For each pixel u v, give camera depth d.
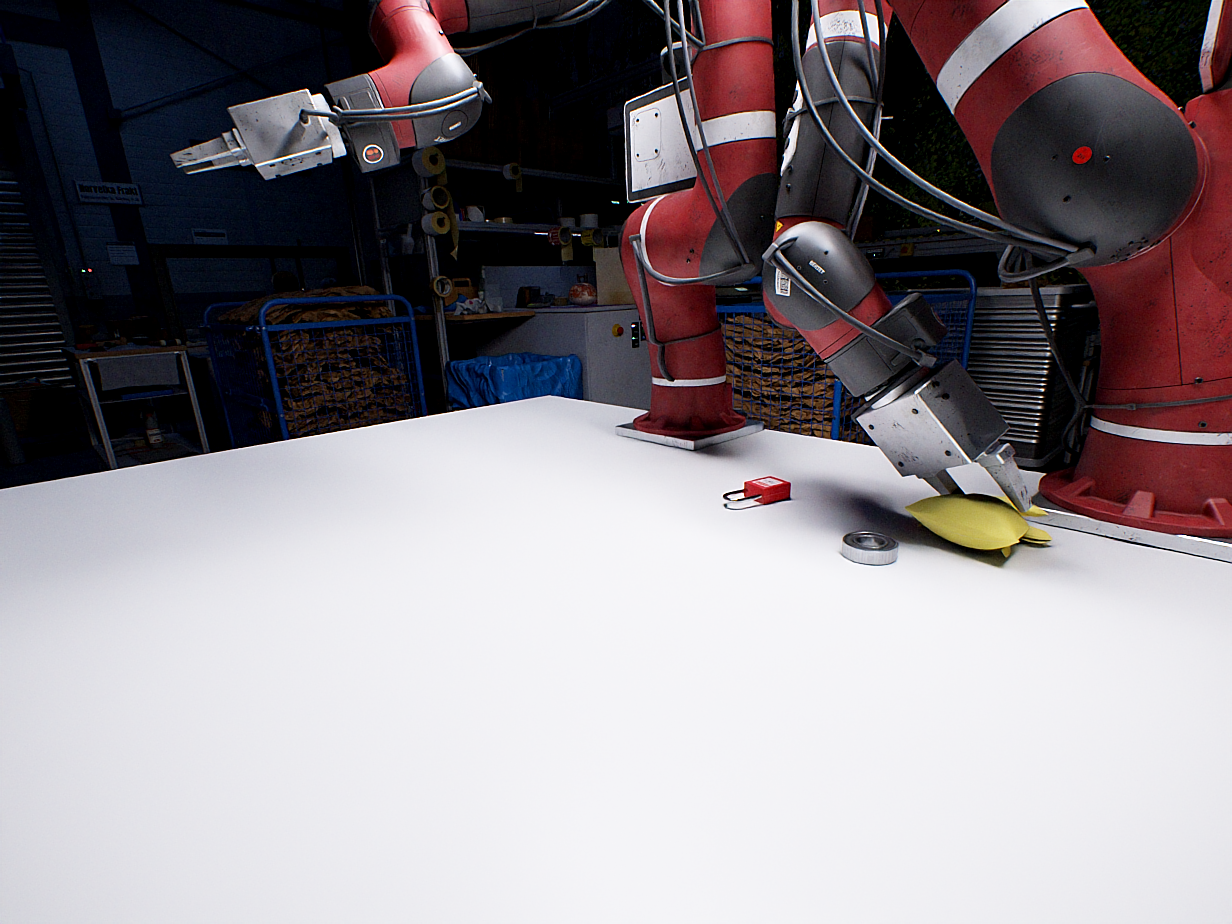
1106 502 0.651
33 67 5.188
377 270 6.696
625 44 6.224
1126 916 0.263
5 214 5.164
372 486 0.920
